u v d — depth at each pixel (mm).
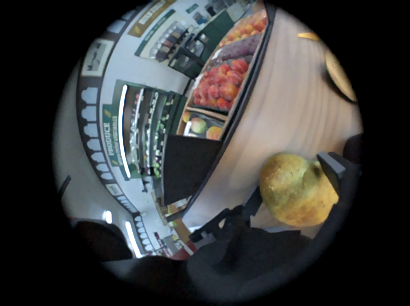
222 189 133
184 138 65
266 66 55
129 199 2237
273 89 62
